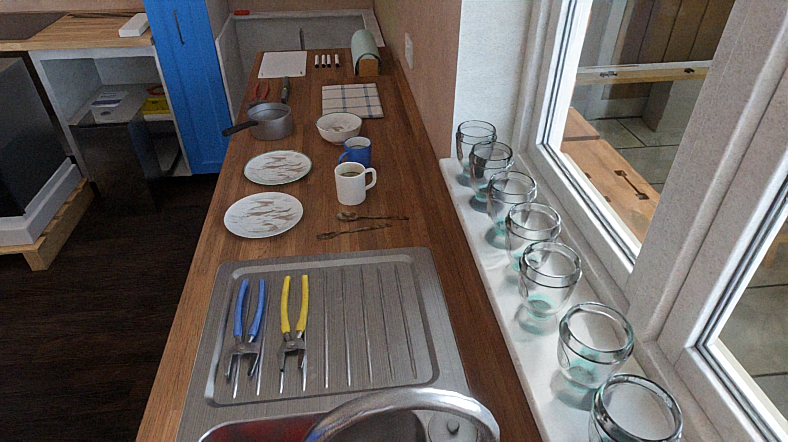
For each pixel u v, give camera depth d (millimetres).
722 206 582
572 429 655
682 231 624
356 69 2193
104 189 2742
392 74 2143
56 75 2725
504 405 858
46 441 1780
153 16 2531
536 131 1117
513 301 840
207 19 2569
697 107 611
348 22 3199
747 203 546
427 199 1376
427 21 1410
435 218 1304
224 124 2914
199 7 2531
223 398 885
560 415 671
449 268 1148
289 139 1663
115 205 2809
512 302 838
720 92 546
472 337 986
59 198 2696
